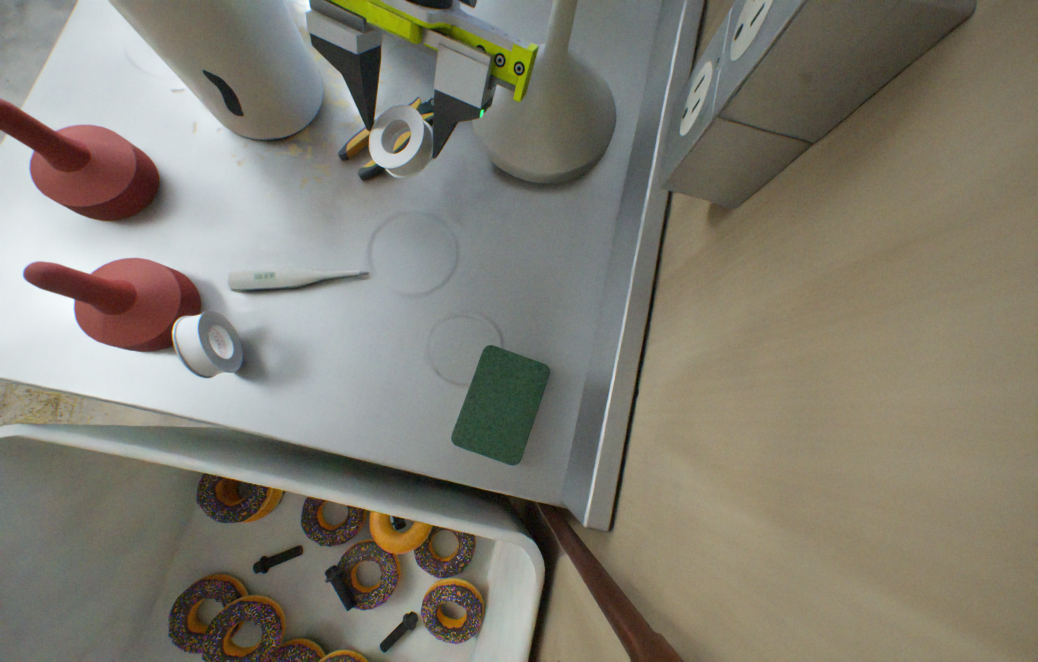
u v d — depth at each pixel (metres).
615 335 0.318
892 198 0.127
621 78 0.453
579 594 0.321
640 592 0.223
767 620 0.134
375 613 0.645
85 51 0.400
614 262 0.384
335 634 0.635
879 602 0.103
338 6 0.276
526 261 0.404
